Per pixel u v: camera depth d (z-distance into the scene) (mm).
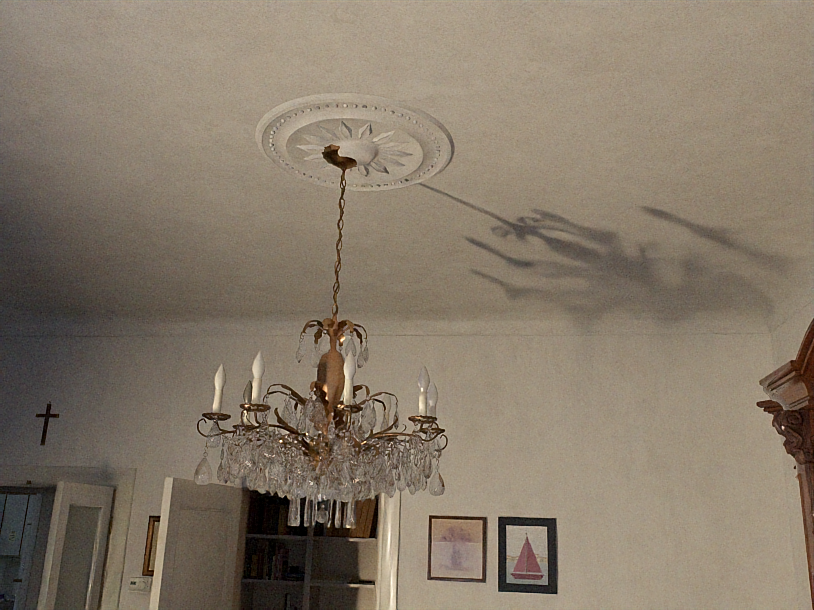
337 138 2487
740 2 1825
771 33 1932
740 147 2496
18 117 2467
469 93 2243
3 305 4679
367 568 6284
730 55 2025
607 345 4431
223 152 2652
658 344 4391
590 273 3743
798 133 2398
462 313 4498
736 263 3539
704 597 3987
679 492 4149
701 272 3674
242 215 3187
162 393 4743
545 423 4356
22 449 4772
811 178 2691
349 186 2863
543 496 4245
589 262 3593
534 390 4418
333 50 2063
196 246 3564
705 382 4293
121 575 4444
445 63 2103
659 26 1920
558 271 3730
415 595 4195
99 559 4437
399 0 1859
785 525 4028
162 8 1918
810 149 2493
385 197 2966
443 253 3543
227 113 2399
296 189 2923
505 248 3453
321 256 3638
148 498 4566
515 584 4119
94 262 3836
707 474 4155
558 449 4305
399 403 4511
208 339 4802
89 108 2398
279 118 2401
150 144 2614
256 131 2494
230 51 2083
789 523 4028
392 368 4577
